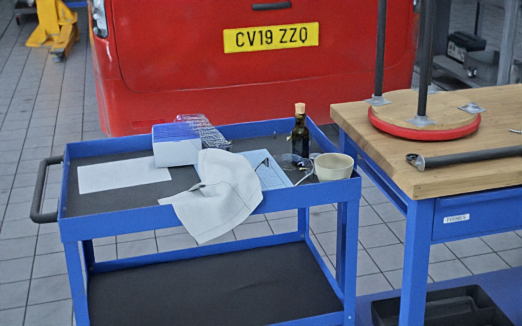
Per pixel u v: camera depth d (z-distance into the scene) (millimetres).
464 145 1703
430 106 1833
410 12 3516
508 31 4260
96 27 3192
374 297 2313
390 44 3533
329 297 1801
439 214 1586
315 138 1873
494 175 1546
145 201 1547
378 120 1788
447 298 2231
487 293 2320
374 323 2152
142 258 1958
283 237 2063
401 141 1737
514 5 4200
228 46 3273
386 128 1759
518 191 1594
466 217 1611
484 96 2066
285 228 3190
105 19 3151
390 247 3009
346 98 3575
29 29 7535
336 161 1609
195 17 3192
